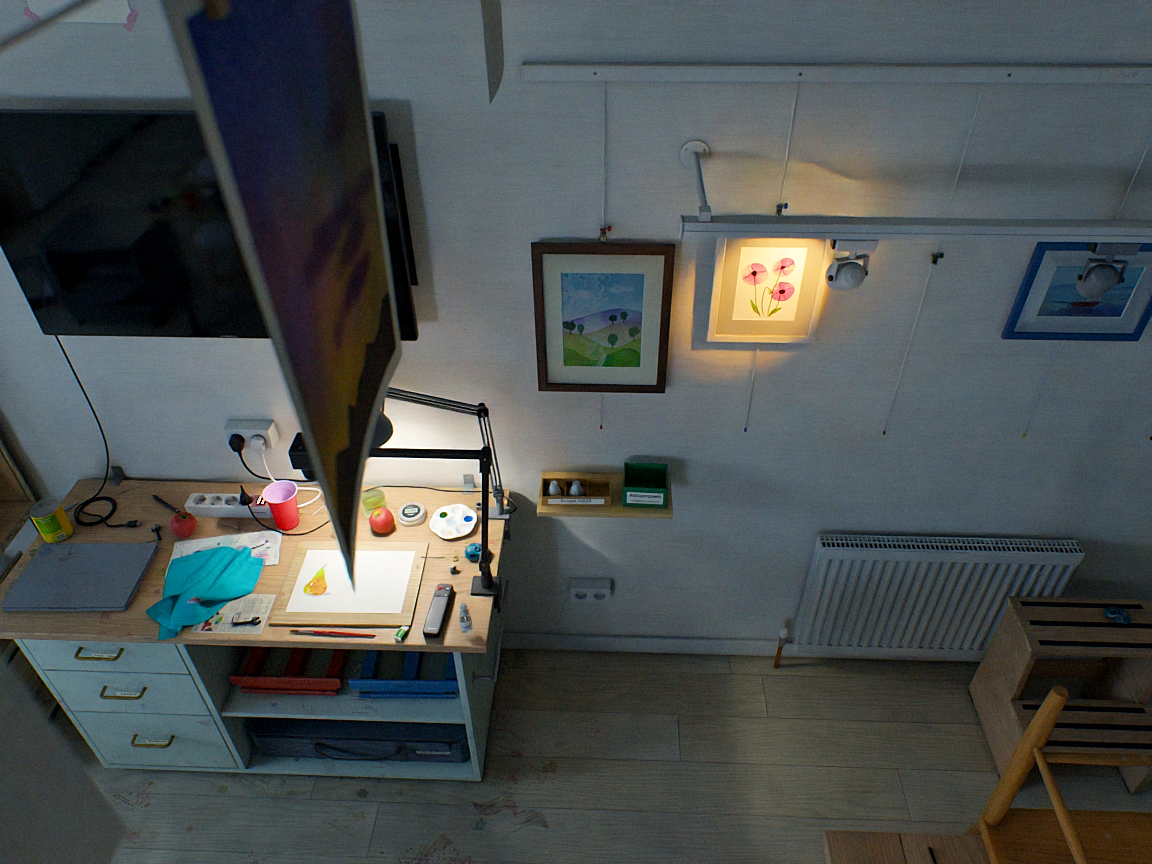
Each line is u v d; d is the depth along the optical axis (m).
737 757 2.698
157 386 2.344
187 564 2.287
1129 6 1.644
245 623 2.133
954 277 2.031
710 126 1.825
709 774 2.654
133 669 2.254
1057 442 2.340
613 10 1.687
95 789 0.262
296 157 0.417
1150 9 1.646
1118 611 2.509
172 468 2.542
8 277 2.139
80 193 1.872
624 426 2.367
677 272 2.053
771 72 1.725
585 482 2.415
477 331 2.185
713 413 2.325
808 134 1.828
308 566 2.273
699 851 2.472
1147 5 1.642
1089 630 2.487
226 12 0.322
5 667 0.221
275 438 2.418
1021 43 1.695
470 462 2.478
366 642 2.092
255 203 0.363
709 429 2.362
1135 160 1.835
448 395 2.323
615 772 2.662
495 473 2.316
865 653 2.831
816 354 2.188
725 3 1.670
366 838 2.509
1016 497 2.478
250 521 2.418
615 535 2.649
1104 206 1.903
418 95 1.809
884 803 2.578
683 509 2.565
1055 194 1.890
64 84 1.824
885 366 2.203
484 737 2.605
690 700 2.858
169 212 1.892
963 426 2.318
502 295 2.114
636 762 2.687
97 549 2.311
